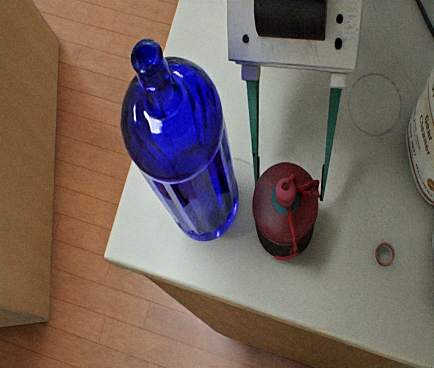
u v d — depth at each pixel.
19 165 1.239
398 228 0.464
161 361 1.295
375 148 0.484
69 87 1.506
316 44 0.348
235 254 0.465
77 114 1.483
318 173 0.481
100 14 1.565
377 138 0.487
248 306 0.454
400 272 0.453
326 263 0.459
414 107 0.458
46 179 1.386
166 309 1.328
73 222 1.400
